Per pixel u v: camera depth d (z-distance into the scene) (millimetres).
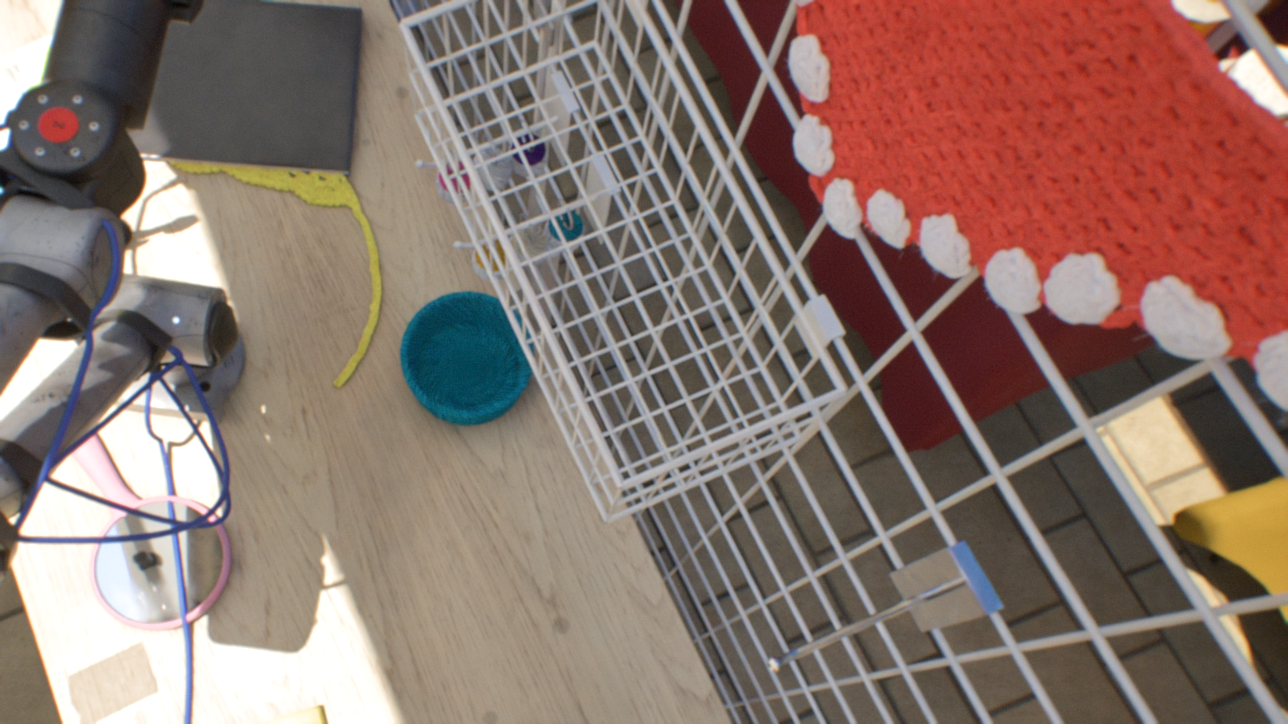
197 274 1074
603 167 885
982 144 426
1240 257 340
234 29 1127
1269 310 338
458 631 988
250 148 1097
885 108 474
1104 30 342
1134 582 1771
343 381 1044
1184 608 1762
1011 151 413
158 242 1082
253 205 1094
